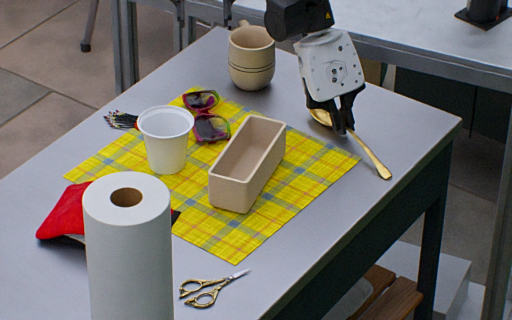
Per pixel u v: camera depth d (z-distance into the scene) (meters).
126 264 1.793
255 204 2.244
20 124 3.999
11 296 2.061
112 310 1.846
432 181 2.464
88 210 1.777
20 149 3.900
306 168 2.325
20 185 2.281
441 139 2.405
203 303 2.054
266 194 2.266
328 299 2.250
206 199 2.254
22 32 4.413
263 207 2.238
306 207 2.242
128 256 1.785
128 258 1.787
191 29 3.173
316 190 2.276
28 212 2.224
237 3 2.703
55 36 4.396
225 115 2.449
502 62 2.539
